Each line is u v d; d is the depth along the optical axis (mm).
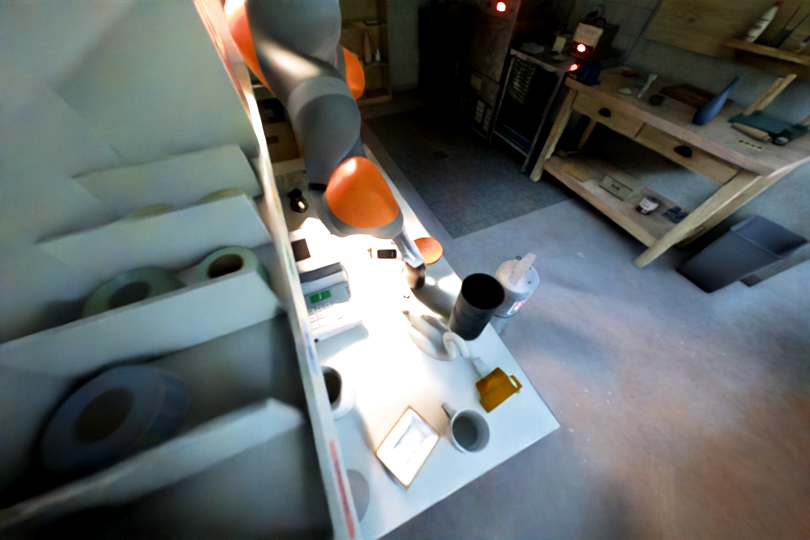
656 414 1398
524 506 1181
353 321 698
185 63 393
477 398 628
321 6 467
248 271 249
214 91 431
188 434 170
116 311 224
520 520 1153
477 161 2858
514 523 1148
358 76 830
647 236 1879
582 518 1157
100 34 342
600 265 1998
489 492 1210
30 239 268
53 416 234
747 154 1308
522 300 1228
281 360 288
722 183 1442
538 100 2825
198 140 472
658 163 2113
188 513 214
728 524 1144
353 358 686
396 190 1110
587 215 2335
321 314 703
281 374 279
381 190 457
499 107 2695
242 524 210
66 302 279
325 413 246
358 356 689
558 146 2659
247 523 210
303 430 248
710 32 1639
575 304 1797
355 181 429
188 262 358
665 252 2074
